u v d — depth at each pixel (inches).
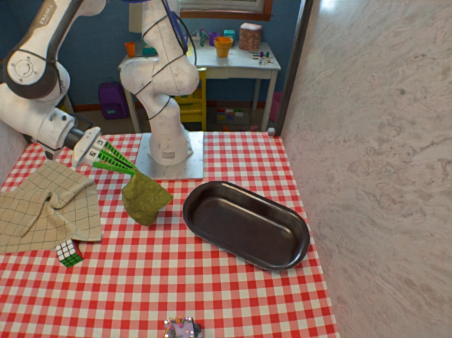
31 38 13.61
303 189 33.65
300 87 33.11
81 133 19.88
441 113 11.72
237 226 30.85
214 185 31.88
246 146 41.15
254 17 74.86
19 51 13.29
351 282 21.42
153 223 30.38
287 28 78.53
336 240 24.58
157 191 24.36
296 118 35.37
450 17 10.31
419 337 12.85
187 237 29.50
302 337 22.69
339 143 23.71
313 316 24.15
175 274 26.35
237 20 75.67
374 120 18.00
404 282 14.70
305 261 28.38
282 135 42.43
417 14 12.34
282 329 23.18
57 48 14.91
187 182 35.17
